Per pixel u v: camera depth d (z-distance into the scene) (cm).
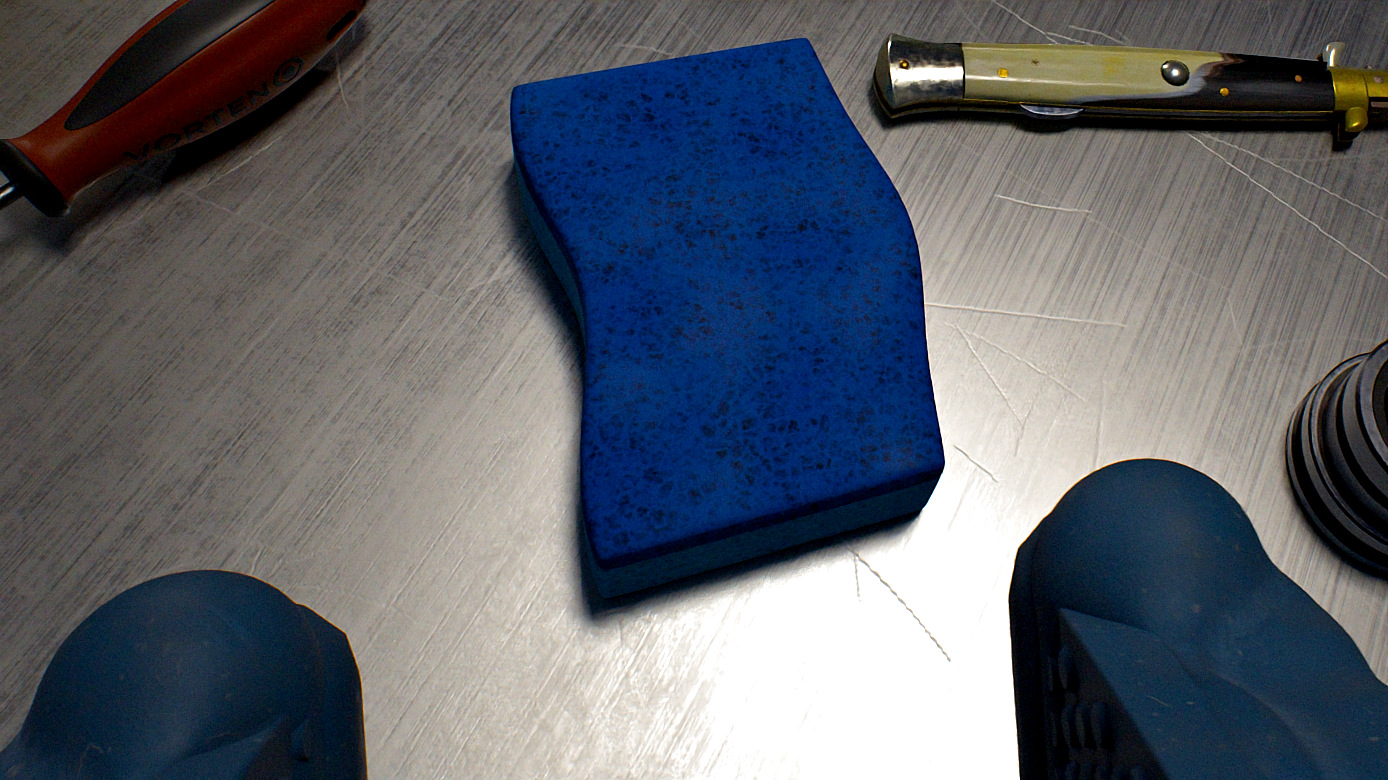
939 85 34.3
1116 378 32.2
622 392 27.4
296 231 31.0
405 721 26.4
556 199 29.3
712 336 28.2
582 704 27.0
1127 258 33.9
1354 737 9.5
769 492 26.8
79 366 28.8
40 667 26.0
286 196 31.3
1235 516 11.5
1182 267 34.0
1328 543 31.0
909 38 35.0
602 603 27.9
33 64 32.1
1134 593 11.0
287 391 29.1
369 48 33.6
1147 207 34.7
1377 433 29.1
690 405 27.4
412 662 26.9
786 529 27.6
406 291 30.6
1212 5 38.5
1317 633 11.0
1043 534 11.7
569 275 29.5
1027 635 11.7
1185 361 32.7
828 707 27.6
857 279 29.4
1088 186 34.8
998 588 29.3
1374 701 10.0
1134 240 34.2
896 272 29.6
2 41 32.3
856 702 27.7
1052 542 11.5
